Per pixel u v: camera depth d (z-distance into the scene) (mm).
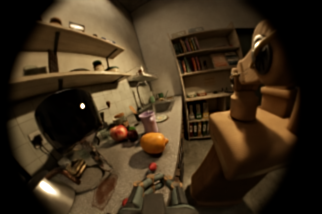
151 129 326
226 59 676
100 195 96
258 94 698
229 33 489
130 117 744
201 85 1122
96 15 327
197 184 358
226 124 188
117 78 585
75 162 157
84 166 175
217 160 237
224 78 898
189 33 684
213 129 255
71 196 63
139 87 1099
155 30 990
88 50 350
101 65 396
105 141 373
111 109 621
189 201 398
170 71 1250
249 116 128
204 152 927
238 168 81
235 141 120
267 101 111
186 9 594
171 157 195
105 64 569
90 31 346
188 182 605
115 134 313
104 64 559
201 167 408
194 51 782
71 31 140
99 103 514
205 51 749
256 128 102
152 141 201
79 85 348
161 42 1072
